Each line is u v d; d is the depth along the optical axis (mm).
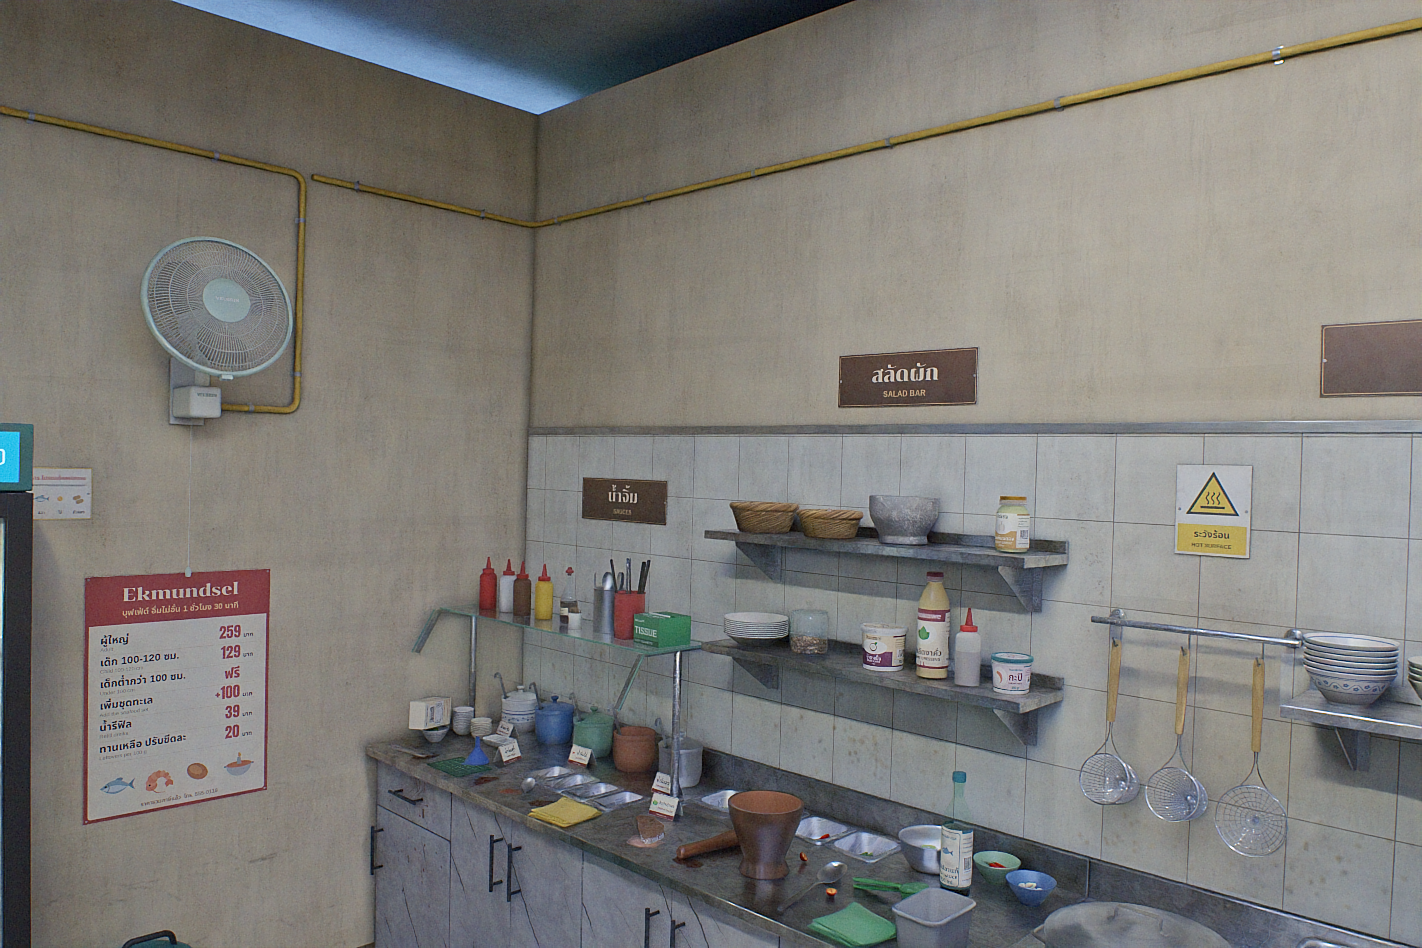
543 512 3948
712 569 3323
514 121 3943
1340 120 2097
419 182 3662
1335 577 2091
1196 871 2272
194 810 3161
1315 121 2130
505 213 3927
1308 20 2139
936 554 2495
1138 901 2347
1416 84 2002
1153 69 2368
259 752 3301
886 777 2850
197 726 3161
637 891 2647
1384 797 2022
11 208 2770
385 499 3603
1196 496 2283
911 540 2626
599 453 3721
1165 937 1994
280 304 3099
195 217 3120
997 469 2628
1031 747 2553
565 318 3881
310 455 3404
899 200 2853
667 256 3498
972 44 2698
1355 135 2078
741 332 3258
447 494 3780
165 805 3097
